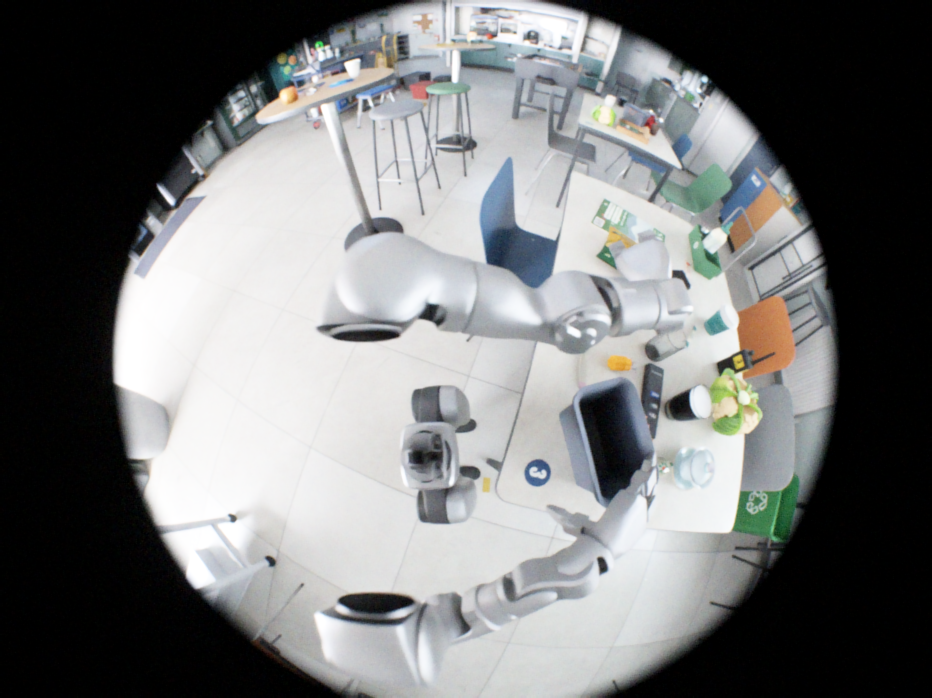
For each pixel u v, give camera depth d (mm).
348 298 155
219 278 1480
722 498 451
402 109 1039
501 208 833
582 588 195
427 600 239
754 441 591
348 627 88
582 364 553
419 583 940
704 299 671
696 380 566
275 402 1195
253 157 2268
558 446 499
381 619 101
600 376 556
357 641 85
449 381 1295
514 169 1998
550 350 572
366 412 1217
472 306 197
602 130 1111
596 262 677
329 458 1123
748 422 408
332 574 911
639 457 386
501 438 1210
